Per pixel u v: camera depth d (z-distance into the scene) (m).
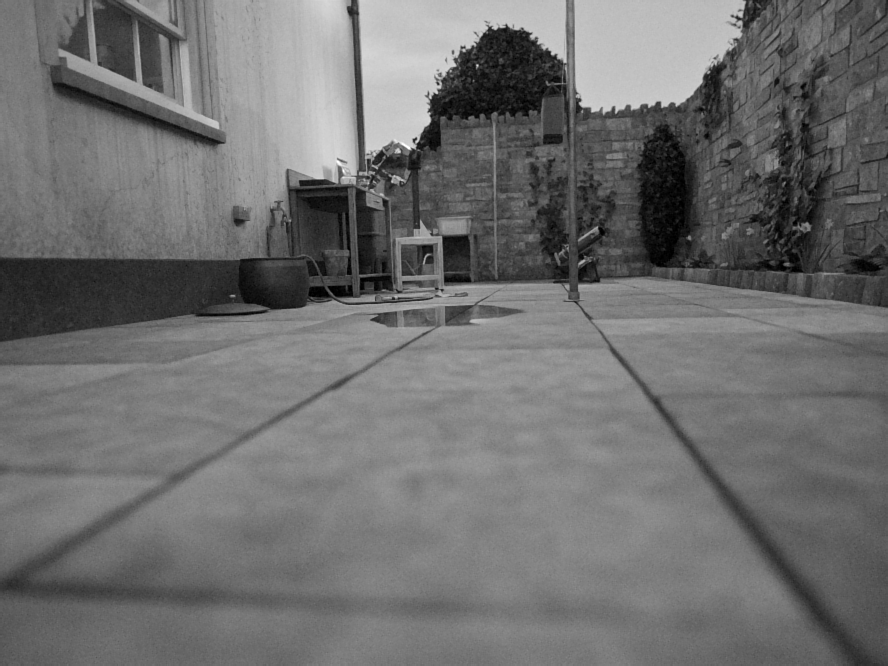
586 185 8.087
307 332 2.205
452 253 8.458
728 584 0.413
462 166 8.308
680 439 0.770
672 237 7.536
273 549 0.491
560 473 0.644
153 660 0.353
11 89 2.311
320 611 0.398
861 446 0.697
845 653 0.348
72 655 0.361
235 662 0.348
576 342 1.684
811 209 4.138
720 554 0.455
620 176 8.017
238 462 0.721
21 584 0.456
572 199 3.423
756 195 5.081
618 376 1.173
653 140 7.476
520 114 8.126
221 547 0.498
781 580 0.428
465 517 0.540
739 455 0.684
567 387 1.089
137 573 0.460
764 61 5.011
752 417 0.839
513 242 8.316
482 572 0.442
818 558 0.446
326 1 5.728
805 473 0.620
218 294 3.739
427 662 0.343
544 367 1.306
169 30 3.494
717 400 0.946
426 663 0.342
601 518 0.527
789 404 0.905
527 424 0.843
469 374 1.252
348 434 0.826
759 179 5.176
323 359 1.524
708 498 0.563
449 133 8.285
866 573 0.423
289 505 0.582
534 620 0.380
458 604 0.404
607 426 0.819
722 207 6.252
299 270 3.684
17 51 2.341
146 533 0.531
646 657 0.342
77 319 2.611
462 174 8.316
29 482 0.672
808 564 0.438
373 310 3.266
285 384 1.198
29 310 2.369
